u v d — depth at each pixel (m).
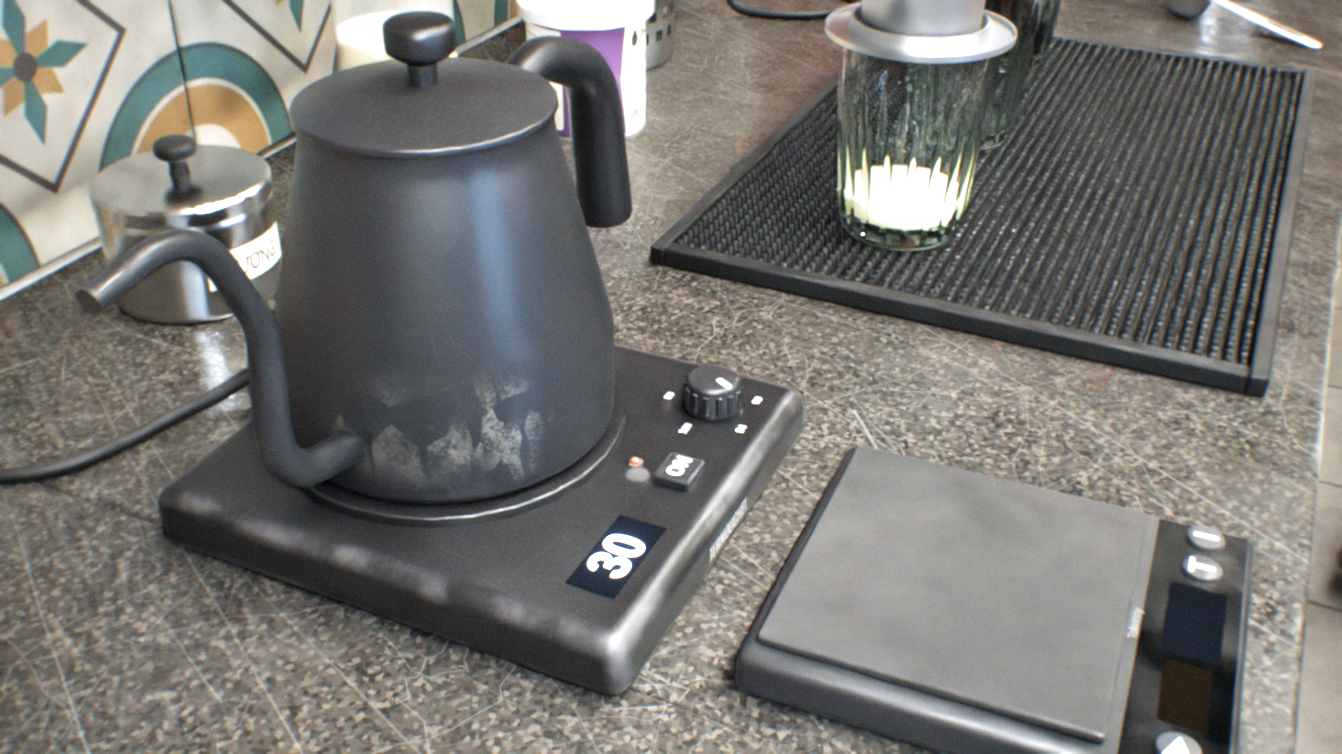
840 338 0.633
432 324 0.432
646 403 0.529
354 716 0.427
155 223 0.607
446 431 0.445
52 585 0.479
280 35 0.801
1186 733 0.396
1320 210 0.761
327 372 0.446
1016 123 0.842
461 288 0.431
